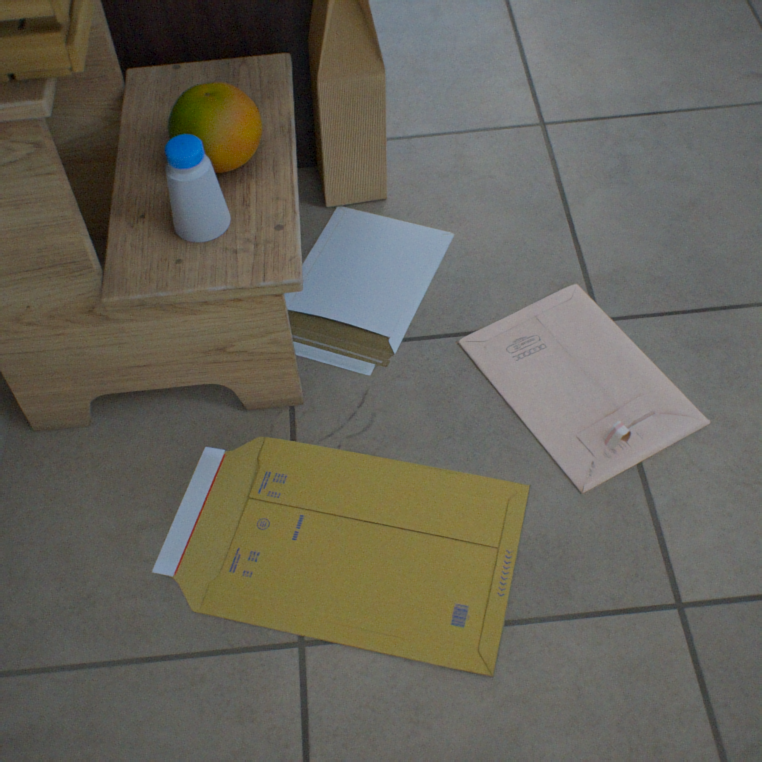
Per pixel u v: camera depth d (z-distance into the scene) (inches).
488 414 49.73
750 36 66.99
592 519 45.93
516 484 47.08
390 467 48.06
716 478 46.87
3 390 50.78
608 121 62.55
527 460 48.01
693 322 52.54
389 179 60.43
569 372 50.65
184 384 48.64
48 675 42.83
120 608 44.53
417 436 49.18
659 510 46.02
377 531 46.01
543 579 44.28
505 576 44.27
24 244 40.91
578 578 44.22
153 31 53.52
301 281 42.51
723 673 41.33
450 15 70.27
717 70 65.01
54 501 48.06
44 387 47.95
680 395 49.58
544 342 51.89
